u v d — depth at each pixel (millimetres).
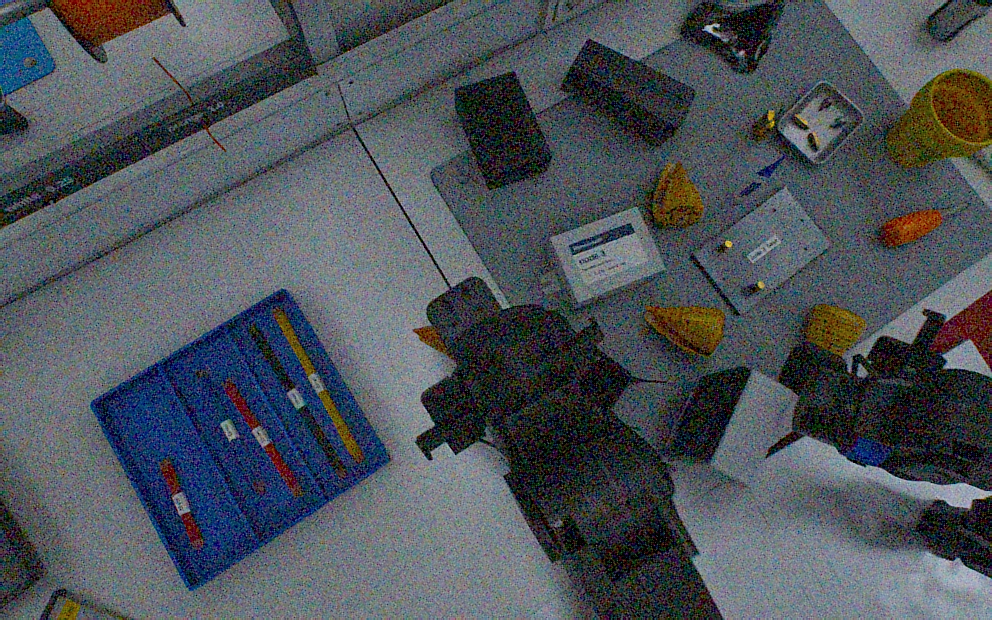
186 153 622
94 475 638
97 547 623
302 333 682
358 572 634
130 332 674
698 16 792
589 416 340
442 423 472
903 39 829
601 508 286
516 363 328
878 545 740
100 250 687
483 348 336
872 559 735
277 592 625
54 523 625
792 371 573
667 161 761
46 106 726
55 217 597
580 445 319
